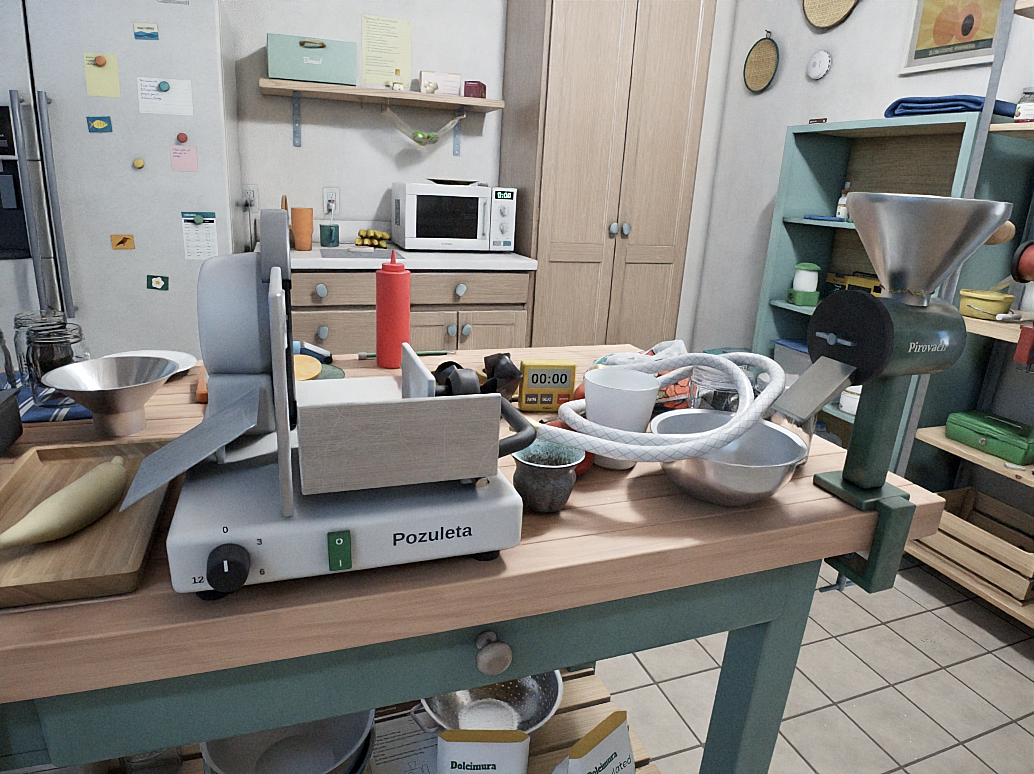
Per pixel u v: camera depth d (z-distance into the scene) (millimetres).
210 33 1856
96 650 408
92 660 409
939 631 1838
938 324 590
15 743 492
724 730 835
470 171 3003
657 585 560
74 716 482
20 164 1746
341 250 2557
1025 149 1865
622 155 2690
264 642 448
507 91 2876
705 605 681
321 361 1044
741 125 3213
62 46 1743
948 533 2109
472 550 495
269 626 445
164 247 1990
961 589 2052
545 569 513
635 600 643
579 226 2731
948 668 1685
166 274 2015
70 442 692
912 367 597
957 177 1834
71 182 1851
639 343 3011
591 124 2611
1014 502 2046
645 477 688
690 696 1562
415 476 458
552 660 630
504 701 1221
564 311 2829
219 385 562
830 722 1494
